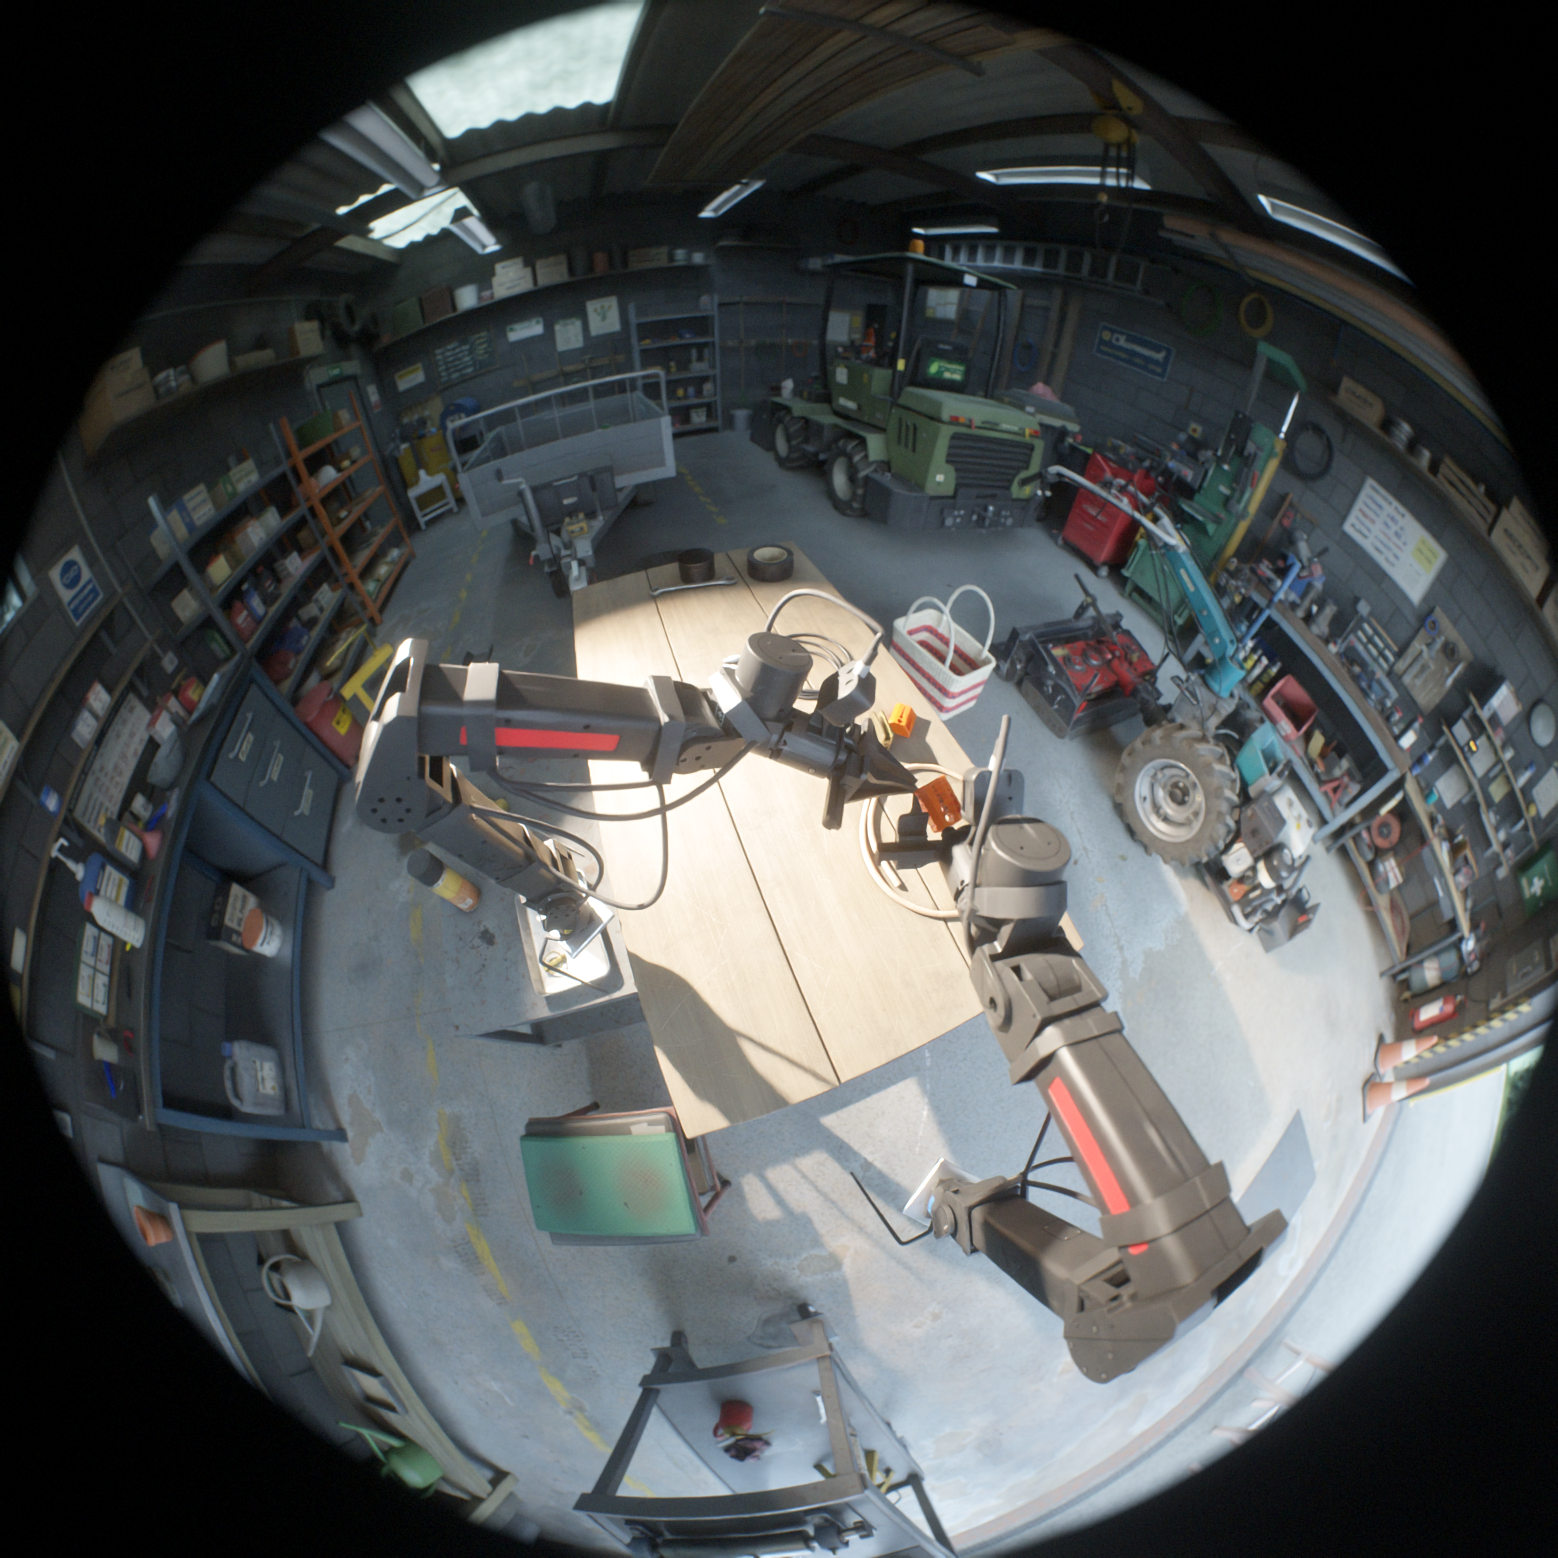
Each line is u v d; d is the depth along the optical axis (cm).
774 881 62.3
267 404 85.7
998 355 199.8
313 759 135.3
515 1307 57.6
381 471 269.9
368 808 22.9
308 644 155.7
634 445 207.9
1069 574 276.7
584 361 336.6
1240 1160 72.8
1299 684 170.9
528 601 237.1
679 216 213.2
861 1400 35.1
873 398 233.7
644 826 66.5
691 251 258.2
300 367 96.7
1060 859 26.4
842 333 395.5
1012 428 205.4
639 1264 75.9
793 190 199.0
